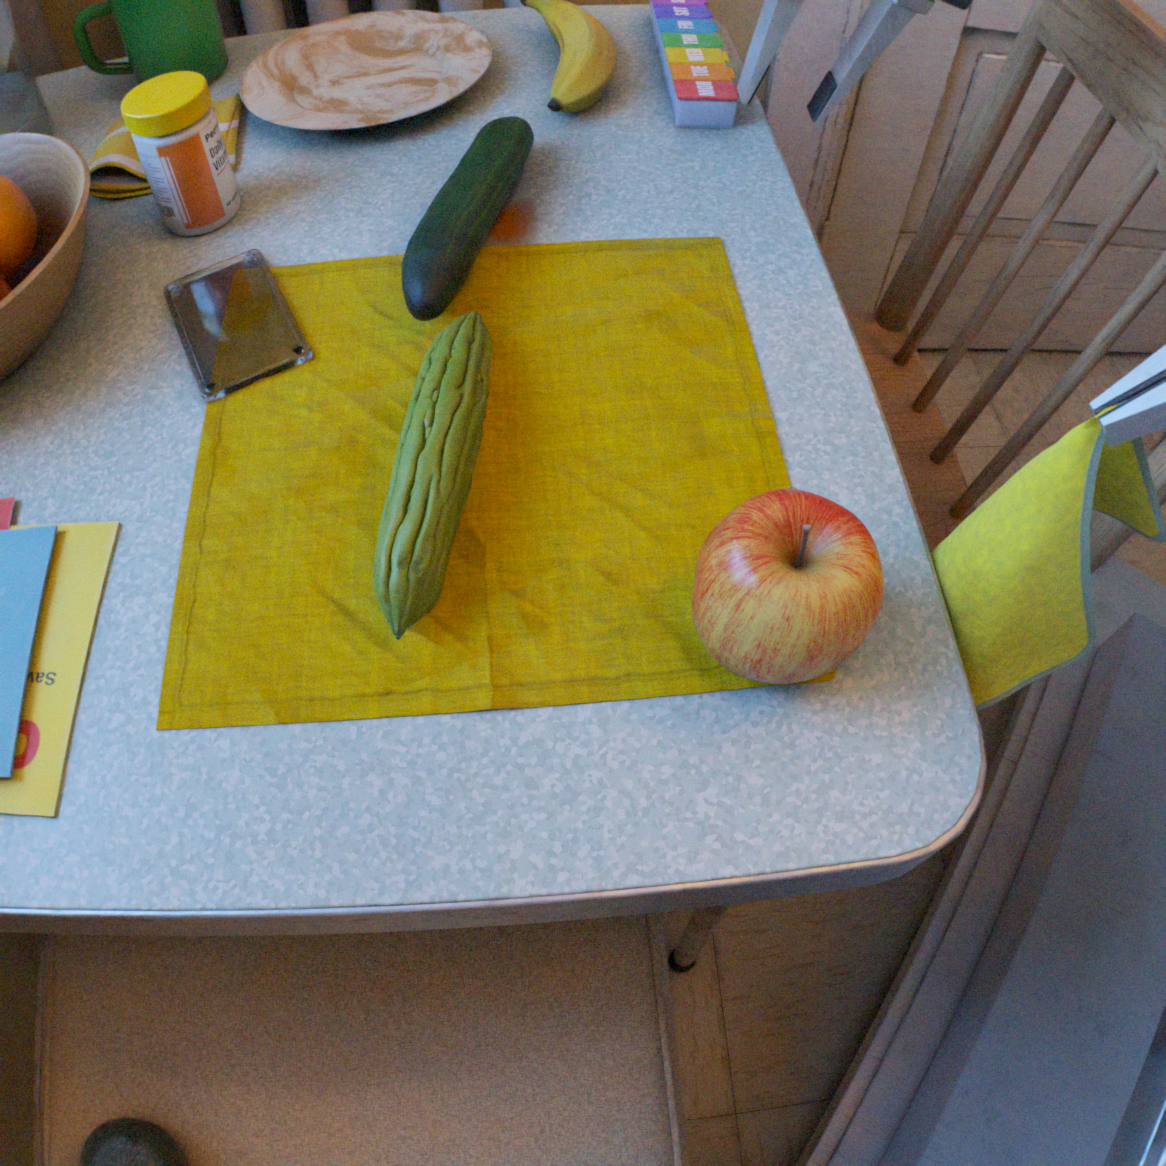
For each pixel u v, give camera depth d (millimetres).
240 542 420
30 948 810
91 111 625
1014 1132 711
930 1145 709
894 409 853
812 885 372
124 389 470
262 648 394
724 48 658
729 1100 950
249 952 579
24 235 475
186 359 481
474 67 607
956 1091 733
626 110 604
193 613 401
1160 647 958
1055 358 1525
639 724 380
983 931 902
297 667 389
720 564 348
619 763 372
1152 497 344
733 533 347
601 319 493
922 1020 857
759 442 452
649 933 599
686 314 496
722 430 455
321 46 637
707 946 1040
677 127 594
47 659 387
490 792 365
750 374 475
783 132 1083
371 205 547
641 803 364
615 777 369
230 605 404
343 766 369
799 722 381
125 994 552
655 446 450
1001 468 724
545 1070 541
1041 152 1145
